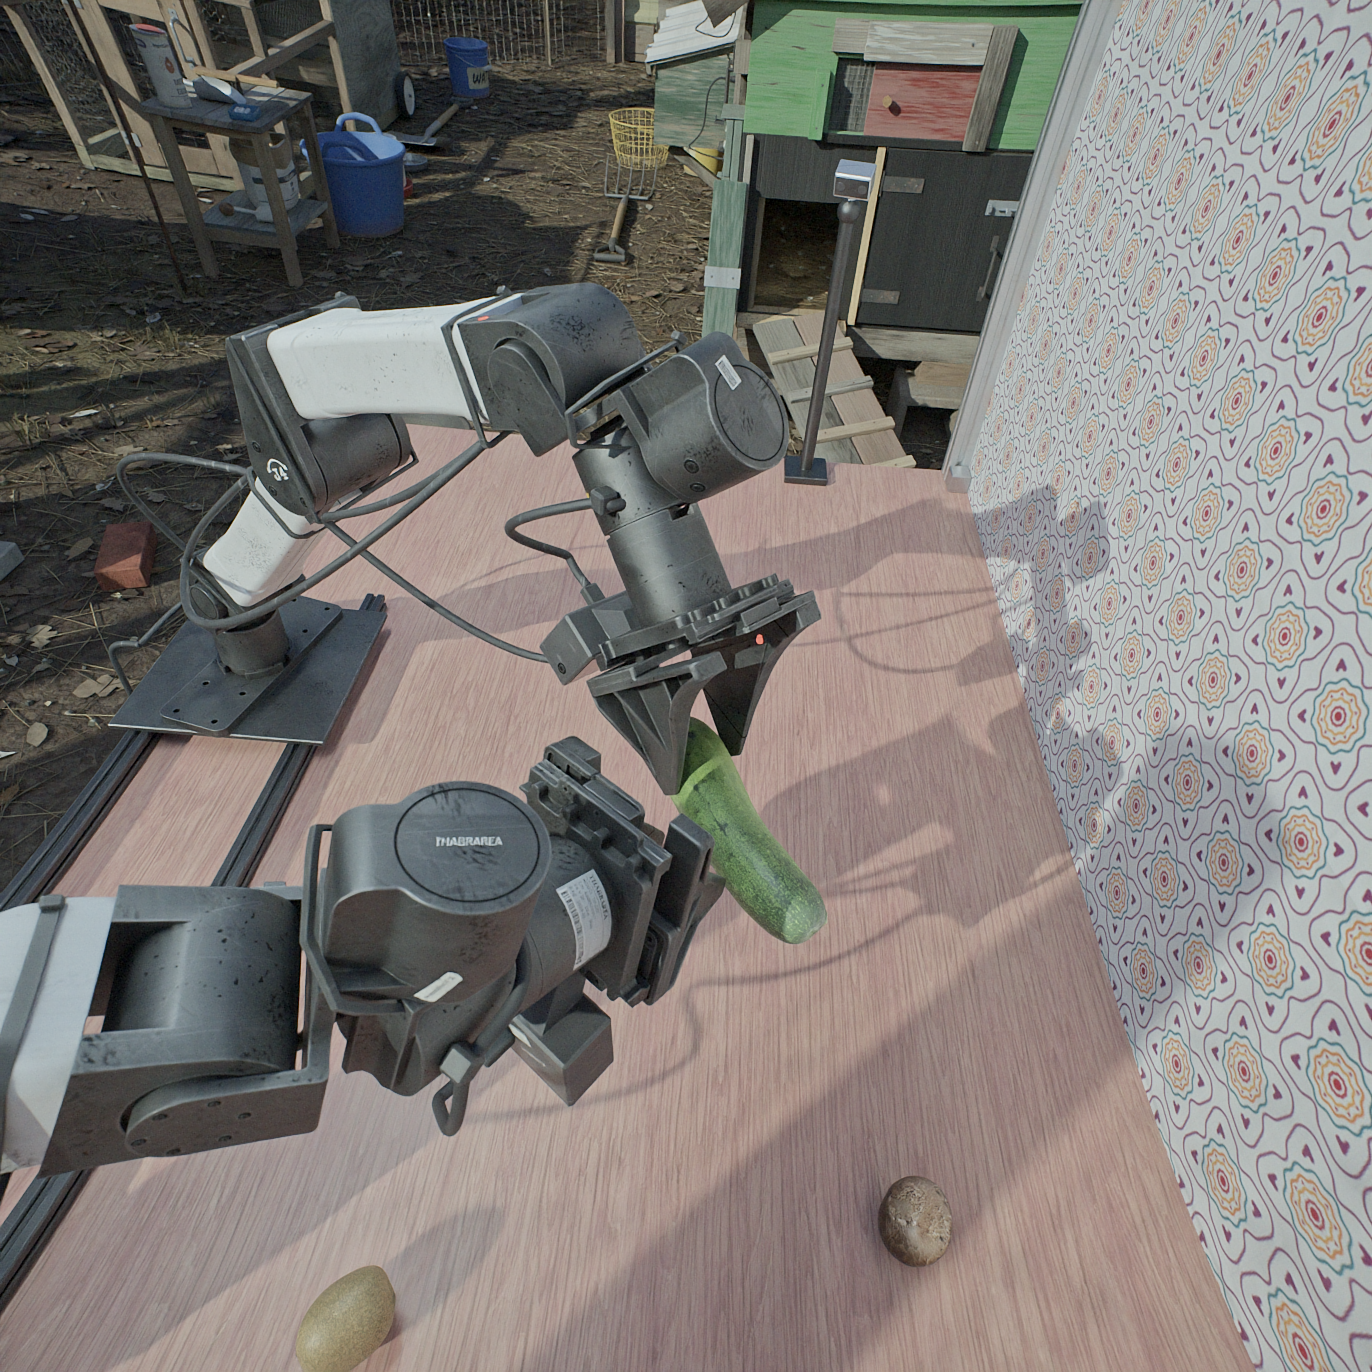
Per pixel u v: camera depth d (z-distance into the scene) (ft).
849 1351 1.952
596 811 1.358
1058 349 3.406
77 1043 0.979
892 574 3.895
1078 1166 2.228
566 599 3.659
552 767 1.435
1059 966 2.597
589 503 1.661
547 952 1.262
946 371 9.601
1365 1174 1.722
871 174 3.550
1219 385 2.311
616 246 13.185
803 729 3.205
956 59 7.814
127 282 11.420
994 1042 2.427
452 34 22.374
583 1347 1.930
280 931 1.164
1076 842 2.852
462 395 1.729
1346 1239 1.773
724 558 3.918
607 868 1.346
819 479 4.352
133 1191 2.107
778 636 1.769
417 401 1.853
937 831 2.913
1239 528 2.158
